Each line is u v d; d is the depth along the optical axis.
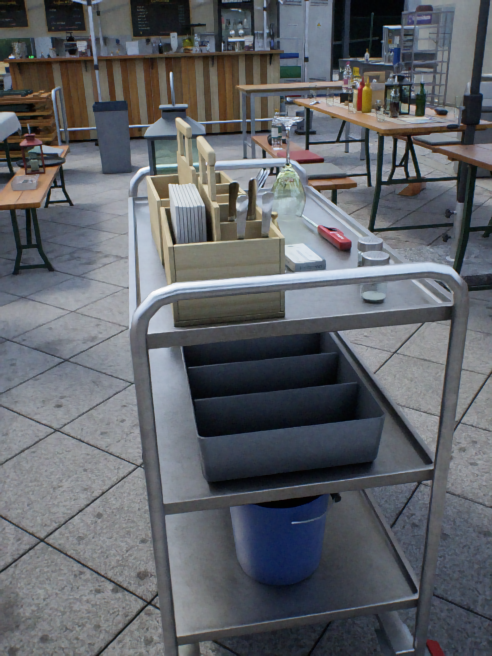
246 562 1.261
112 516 1.850
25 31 10.695
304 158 4.370
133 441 2.197
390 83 4.200
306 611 1.175
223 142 8.690
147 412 0.909
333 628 1.477
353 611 1.182
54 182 5.344
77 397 2.484
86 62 8.664
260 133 9.402
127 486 1.973
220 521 1.426
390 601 1.190
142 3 10.707
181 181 1.330
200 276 0.918
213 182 0.906
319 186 3.707
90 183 6.354
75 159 7.732
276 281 0.861
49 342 2.955
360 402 1.189
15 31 10.672
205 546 1.356
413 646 1.229
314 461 1.088
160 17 10.837
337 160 7.131
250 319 0.959
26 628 1.502
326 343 1.391
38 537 1.786
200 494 1.028
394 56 9.359
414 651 1.228
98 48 14.753
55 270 3.913
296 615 1.168
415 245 4.153
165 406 1.311
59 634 1.484
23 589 1.610
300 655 1.414
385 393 1.301
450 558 1.662
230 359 1.418
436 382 2.507
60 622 1.514
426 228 4.511
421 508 1.841
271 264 0.928
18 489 1.976
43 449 2.169
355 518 1.422
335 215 1.503
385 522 1.384
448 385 0.982
